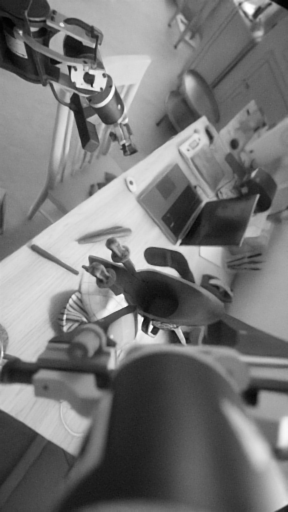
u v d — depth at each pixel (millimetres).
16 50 269
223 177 993
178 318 170
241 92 2252
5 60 286
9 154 1149
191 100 1729
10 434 919
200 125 1028
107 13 1907
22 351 401
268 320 669
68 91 457
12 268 419
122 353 478
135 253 617
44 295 445
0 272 406
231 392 61
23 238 1105
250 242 891
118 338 148
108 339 115
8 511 750
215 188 922
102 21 1843
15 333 400
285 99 2098
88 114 375
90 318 469
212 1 2579
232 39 2008
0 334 382
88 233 538
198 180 912
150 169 734
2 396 371
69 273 487
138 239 635
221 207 775
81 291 489
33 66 286
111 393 61
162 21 2495
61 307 461
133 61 577
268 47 1942
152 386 55
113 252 167
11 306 405
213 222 720
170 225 712
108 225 580
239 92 2260
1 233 1019
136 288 219
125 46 1970
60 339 116
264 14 2477
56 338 117
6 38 265
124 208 627
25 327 412
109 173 967
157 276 205
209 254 838
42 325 431
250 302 775
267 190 976
